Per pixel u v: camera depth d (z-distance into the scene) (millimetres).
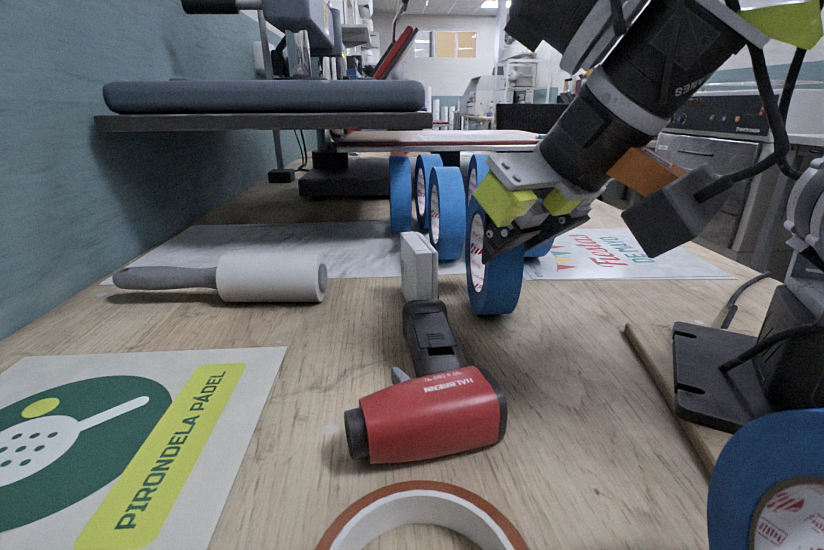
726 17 196
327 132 971
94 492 219
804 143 1431
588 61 234
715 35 195
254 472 233
